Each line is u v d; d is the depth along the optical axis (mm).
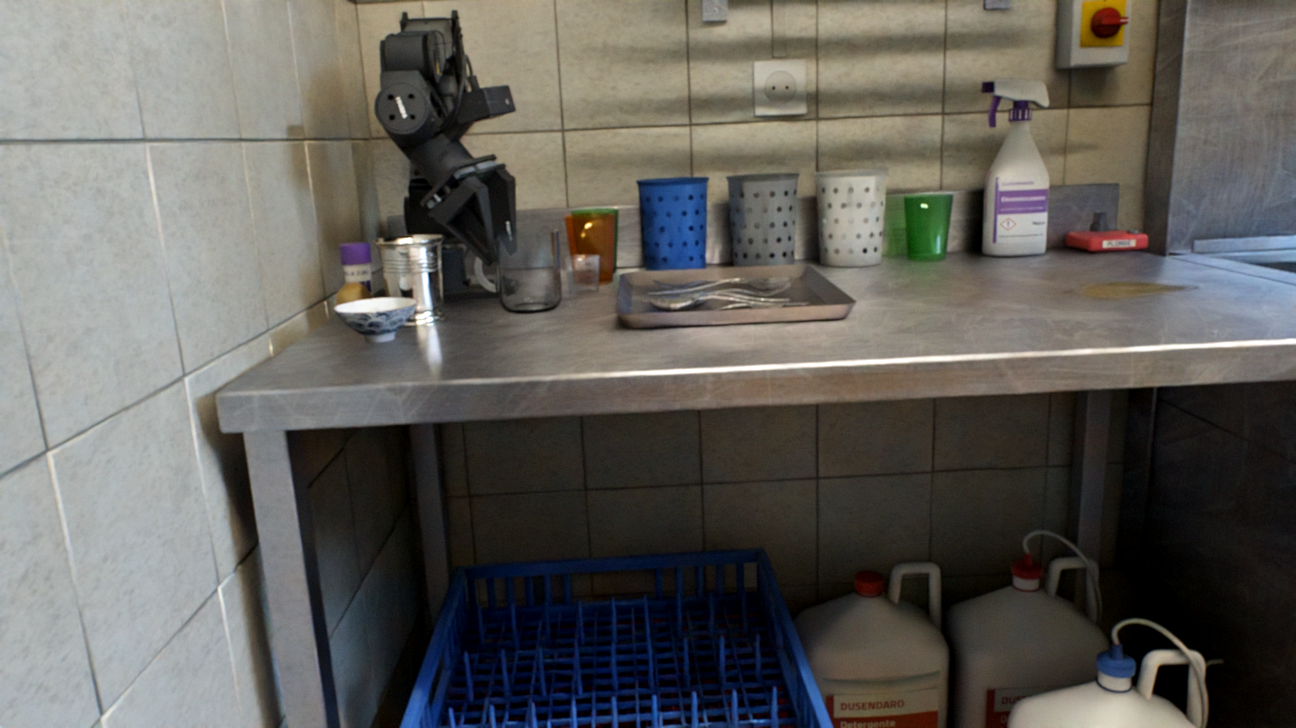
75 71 683
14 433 596
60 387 647
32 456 613
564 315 1126
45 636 618
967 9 1463
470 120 1084
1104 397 1536
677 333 995
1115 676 1180
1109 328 929
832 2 1454
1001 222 1427
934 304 1092
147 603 746
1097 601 1468
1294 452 1202
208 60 907
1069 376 855
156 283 786
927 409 1615
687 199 1367
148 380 765
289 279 1095
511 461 1614
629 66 1467
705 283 1299
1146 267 1287
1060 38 1453
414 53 1118
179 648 795
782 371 845
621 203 1517
